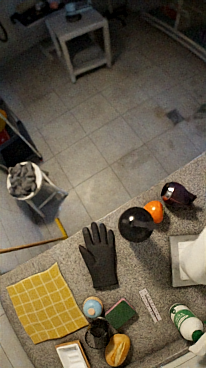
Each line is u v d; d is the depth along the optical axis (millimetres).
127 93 1754
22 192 1223
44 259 681
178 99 1614
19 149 1738
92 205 1595
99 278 601
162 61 1749
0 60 2255
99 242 633
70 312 613
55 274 654
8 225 1158
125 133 1665
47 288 651
